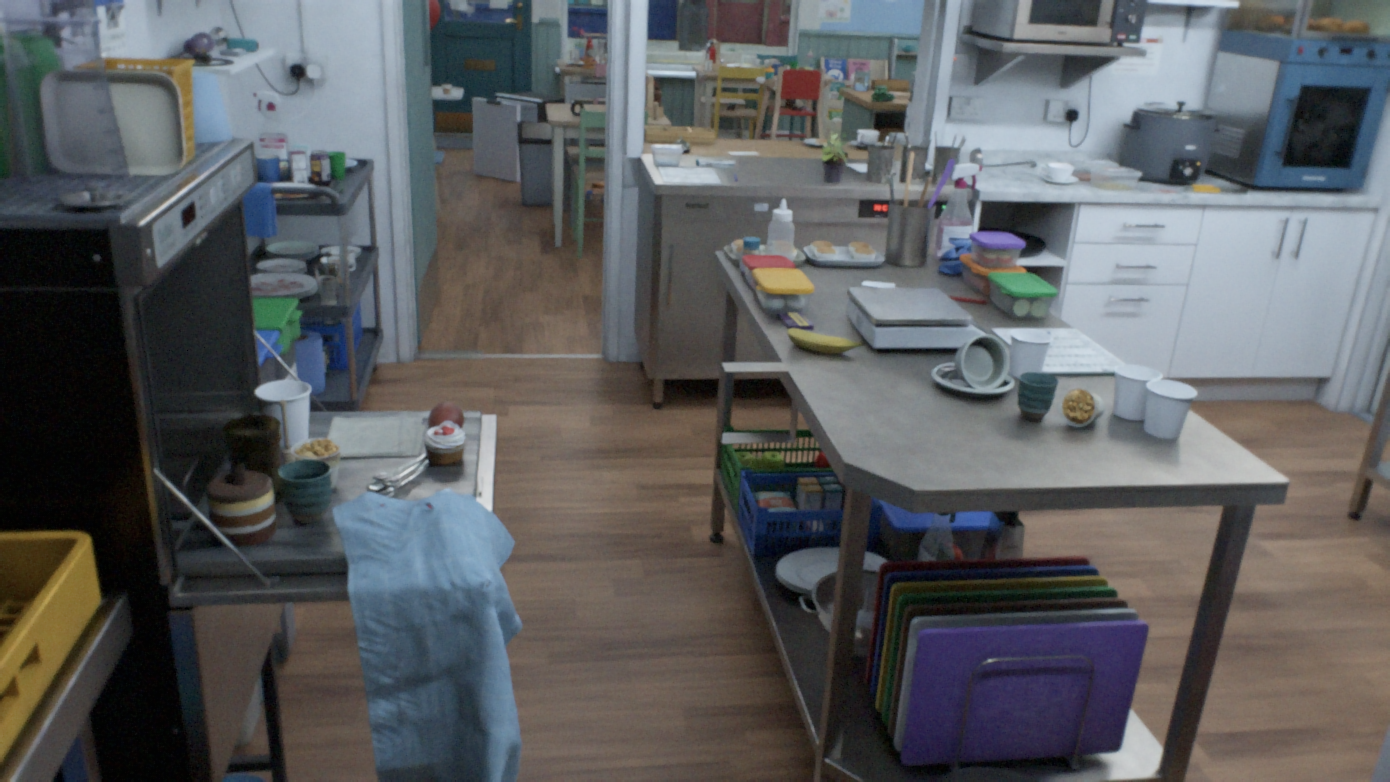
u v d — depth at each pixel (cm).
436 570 152.9
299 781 240.4
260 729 255.3
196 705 153.4
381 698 157.5
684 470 392.4
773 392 465.9
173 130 151.0
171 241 140.1
